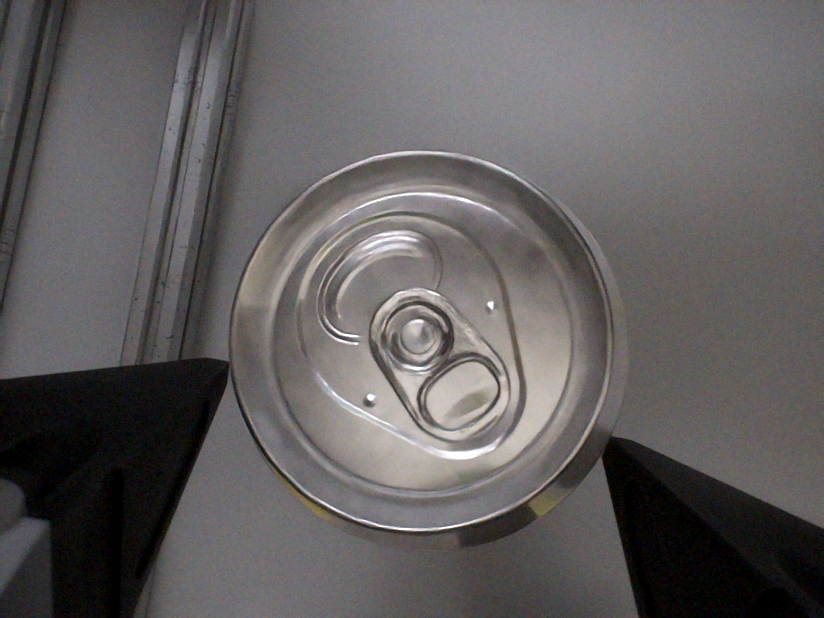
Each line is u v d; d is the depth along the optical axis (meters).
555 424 0.098
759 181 0.257
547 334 0.097
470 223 0.101
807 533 0.092
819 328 0.247
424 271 0.101
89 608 0.069
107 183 0.286
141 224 0.282
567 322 0.097
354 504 0.095
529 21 0.276
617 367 0.103
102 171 0.287
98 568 0.069
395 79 0.279
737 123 0.261
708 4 0.269
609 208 0.262
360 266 0.102
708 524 0.087
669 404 0.249
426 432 0.096
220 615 0.256
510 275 0.099
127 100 0.290
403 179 0.104
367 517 0.093
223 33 0.267
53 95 0.295
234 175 0.280
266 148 0.281
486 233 0.100
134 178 0.285
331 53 0.283
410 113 0.276
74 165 0.289
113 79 0.293
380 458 0.098
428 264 0.101
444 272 0.101
